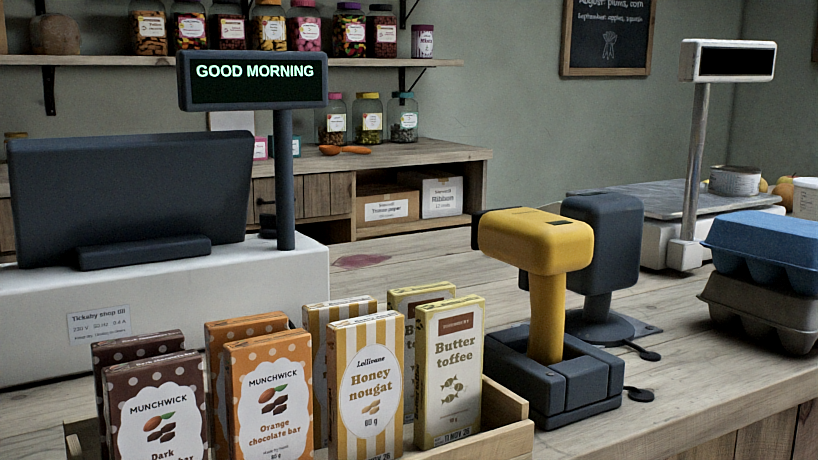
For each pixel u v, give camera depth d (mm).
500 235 705
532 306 708
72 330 744
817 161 3976
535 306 704
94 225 787
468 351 617
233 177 839
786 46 4052
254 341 516
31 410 691
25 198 733
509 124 3505
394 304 624
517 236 685
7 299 706
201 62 763
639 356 831
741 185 1268
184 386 490
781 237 826
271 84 807
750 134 4295
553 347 706
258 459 530
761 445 829
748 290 870
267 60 799
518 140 3555
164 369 479
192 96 765
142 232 821
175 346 525
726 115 4360
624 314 969
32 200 737
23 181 722
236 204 862
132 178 778
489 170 3498
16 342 719
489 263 1201
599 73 3705
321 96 842
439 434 617
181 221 838
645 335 891
